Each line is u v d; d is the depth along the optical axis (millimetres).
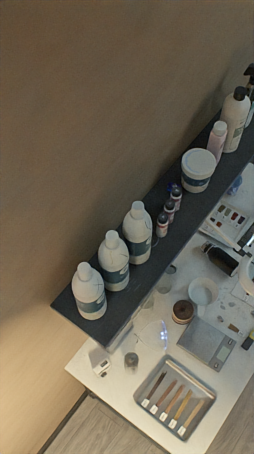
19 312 1138
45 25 653
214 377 1788
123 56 882
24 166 806
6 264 947
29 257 1018
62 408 2202
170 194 1383
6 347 1192
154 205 1446
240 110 1371
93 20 741
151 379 1771
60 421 2338
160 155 1380
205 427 1699
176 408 1729
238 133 1465
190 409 1727
